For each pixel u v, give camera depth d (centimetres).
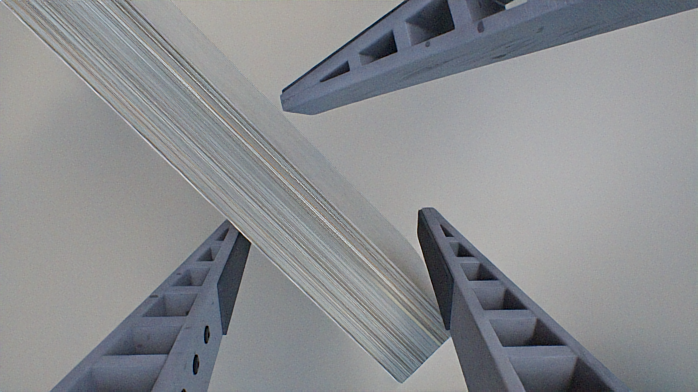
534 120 30.1
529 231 28.6
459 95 30.4
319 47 31.1
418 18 9.2
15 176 29.1
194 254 12.9
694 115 30.3
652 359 27.1
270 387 26.6
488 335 9.5
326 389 26.6
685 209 29.0
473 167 29.4
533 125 30.0
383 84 10.4
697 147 29.8
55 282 27.7
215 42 31.1
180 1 31.7
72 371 8.6
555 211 28.9
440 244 13.4
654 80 30.8
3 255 28.0
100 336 27.1
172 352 9.1
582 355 8.9
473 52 8.9
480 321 10.0
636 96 30.5
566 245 28.4
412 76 10.0
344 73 10.4
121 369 8.8
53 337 27.1
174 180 29.1
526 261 28.2
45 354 26.9
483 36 8.1
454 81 30.6
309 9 31.7
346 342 27.1
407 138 29.8
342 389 26.6
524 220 28.7
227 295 12.2
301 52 31.0
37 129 29.7
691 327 27.5
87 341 27.0
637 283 28.0
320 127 29.9
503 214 28.8
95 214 28.6
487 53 9.0
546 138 29.9
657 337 27.3
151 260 28.0
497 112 30.2
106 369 8.8
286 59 30.9
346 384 26.7
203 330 10.4
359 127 29.9
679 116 30.2
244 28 31.3
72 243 28.2
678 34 31.5
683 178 29.4
